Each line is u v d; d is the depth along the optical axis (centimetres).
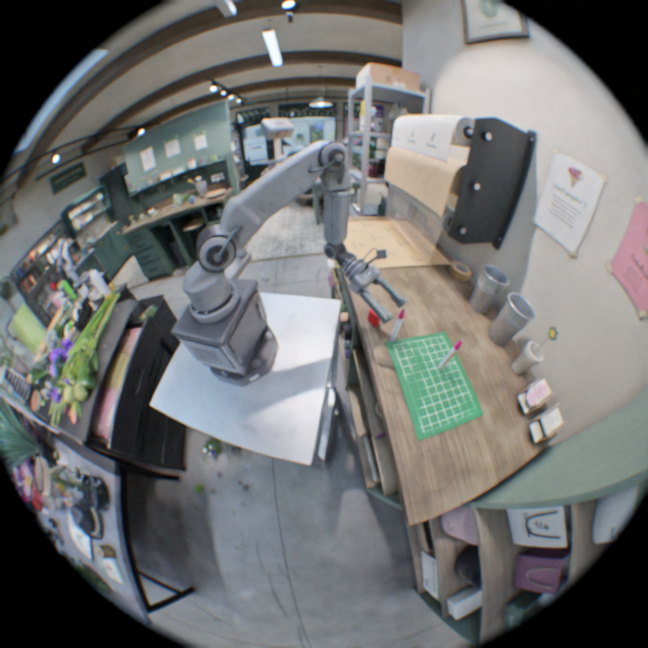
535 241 46.8
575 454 17.2
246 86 218.2
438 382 51.8
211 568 46.9
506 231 59.5
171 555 43.4
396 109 86.3
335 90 336.7
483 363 55.1
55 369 39.7
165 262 223.2
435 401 48.2
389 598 38.7
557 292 41.2
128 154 125.4
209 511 78.4
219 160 175.0
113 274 248.4
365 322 66.4
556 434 33.8
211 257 33.2
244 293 46.9
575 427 28.5
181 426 105.4
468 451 38.3
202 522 71.5
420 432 43.1
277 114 378.2
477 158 40.0
